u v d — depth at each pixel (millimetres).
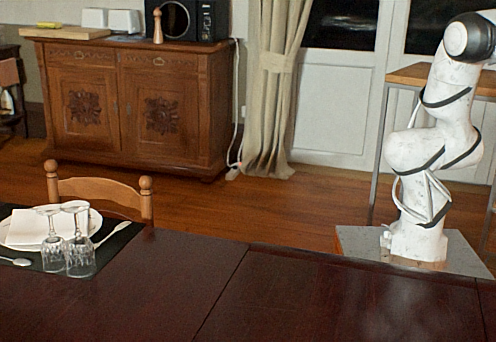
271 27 3529
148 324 1070
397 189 3707
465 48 1051
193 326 1067
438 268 1410
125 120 3704
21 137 4586
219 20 3481
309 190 3652
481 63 1163
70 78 3704
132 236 1407
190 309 1120
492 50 1030
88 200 3411
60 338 1024
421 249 1381
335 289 1203
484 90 2249
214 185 3694
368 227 1648
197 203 3409
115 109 3686
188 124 3568
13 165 3958
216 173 3685
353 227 1645
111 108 3695
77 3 4044
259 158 4023
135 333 1043
